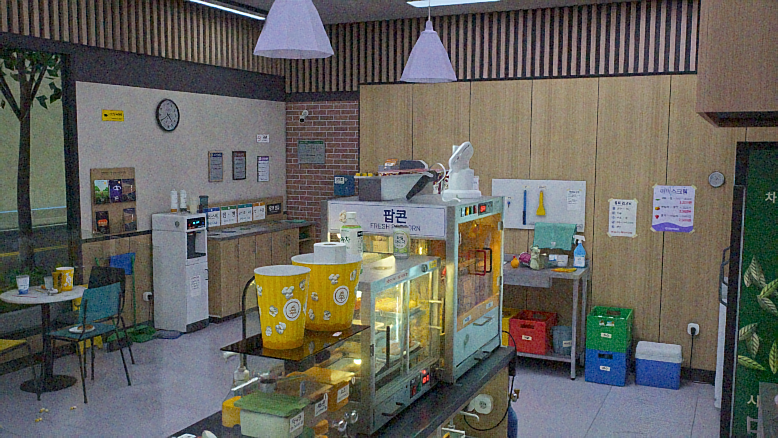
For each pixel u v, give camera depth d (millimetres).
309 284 2006
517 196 6277
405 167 6595
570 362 6224
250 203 8659
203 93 7847
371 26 8629
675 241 5775
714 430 4792
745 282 3640
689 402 5315
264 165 8907
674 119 5696
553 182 6133
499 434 3488
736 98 2078
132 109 6946
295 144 9256
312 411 1937
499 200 3333
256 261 8019
